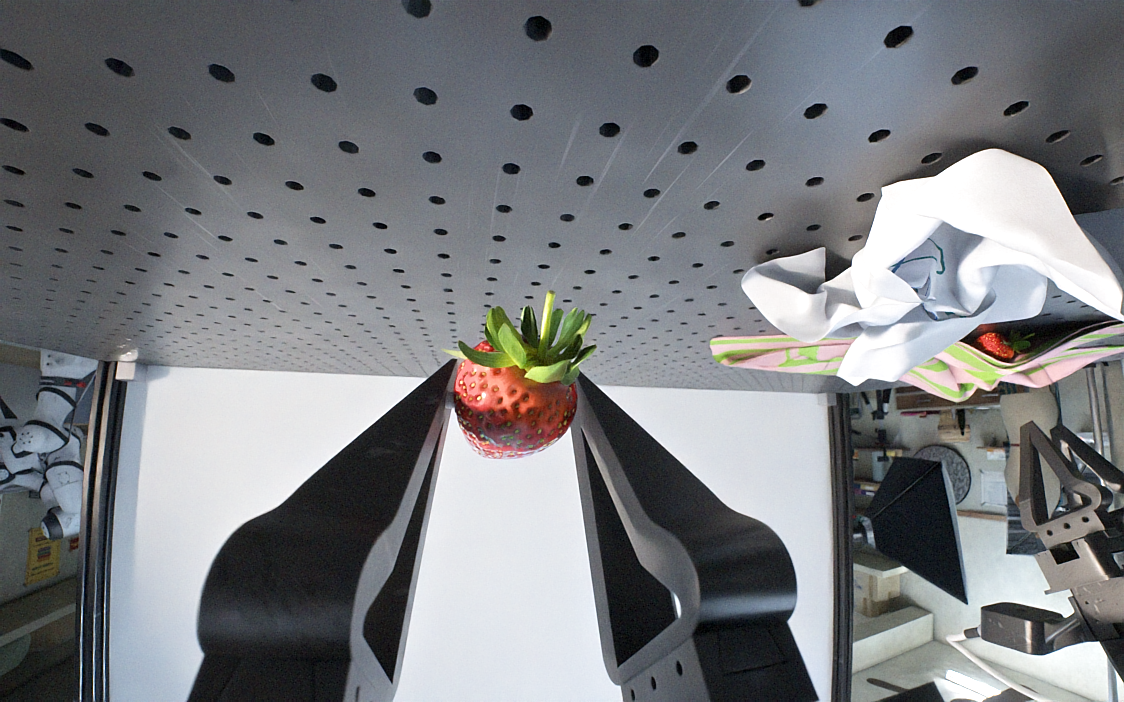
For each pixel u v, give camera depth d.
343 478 0.069
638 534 0.077
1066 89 0.078
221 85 0.089
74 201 0.130
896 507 1.906
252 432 0.578
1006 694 1.966
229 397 0.575
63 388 1.250
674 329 0.332
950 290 0.160
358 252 0.190
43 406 1.200
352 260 0.199
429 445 0.087
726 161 0.122
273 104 0.097
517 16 0.077
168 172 0.120
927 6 0.067
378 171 0.128
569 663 0.651
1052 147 0.098
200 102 0.093
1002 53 0.073
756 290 0.189
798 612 0.779
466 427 0.097
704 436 0.774
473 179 0.134
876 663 3.054
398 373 0.610
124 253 0.178
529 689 0.629
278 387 0.596
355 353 0.450
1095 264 0.087
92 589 0.465
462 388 0.095
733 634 0.061
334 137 0.111
